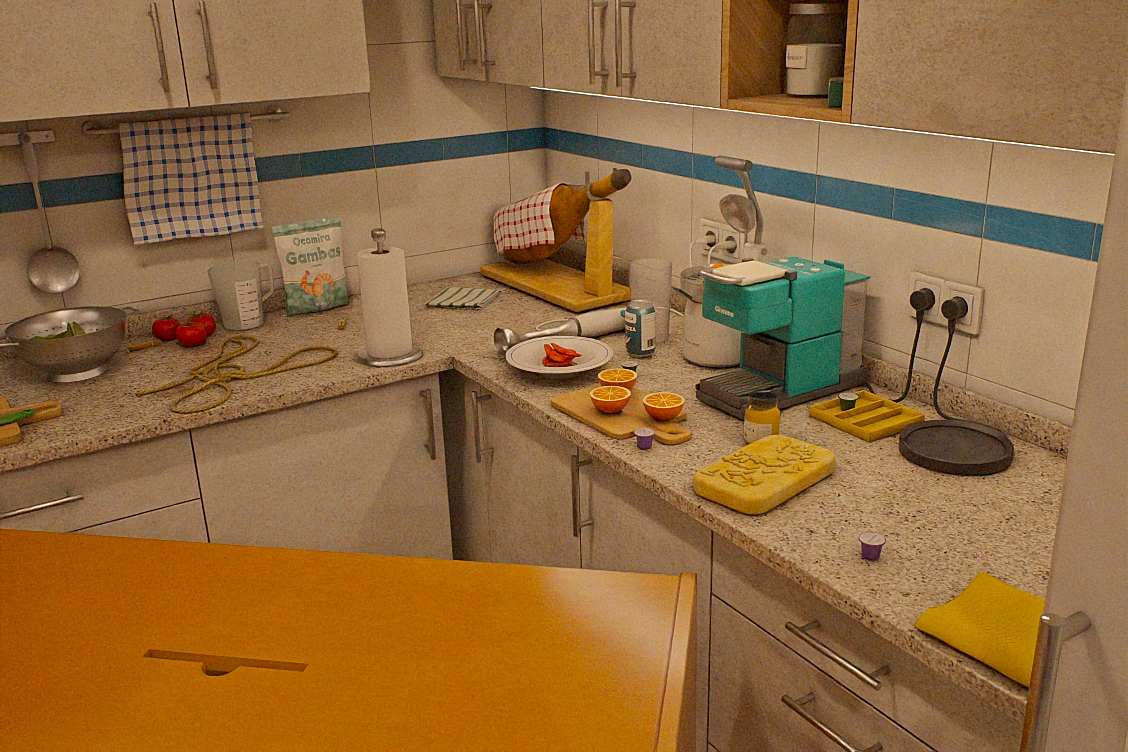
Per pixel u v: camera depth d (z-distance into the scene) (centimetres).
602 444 181.6
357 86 229.3
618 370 202.5
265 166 256.1
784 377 192.7
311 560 165.2
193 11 207.3
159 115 239.9
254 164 248.1
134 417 200.3
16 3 191.1
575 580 157.1
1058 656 95.4
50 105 198.7
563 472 203.7
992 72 132.7
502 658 139.3
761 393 178.3
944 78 139.1
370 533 235.0
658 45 189.7
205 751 123.9
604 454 180.5
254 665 141.4
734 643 165.7
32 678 138.4
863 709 142.5
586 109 273.7
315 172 263.2
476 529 248.4
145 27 203.5
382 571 161.4
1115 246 87.7
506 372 217.4
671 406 184.2
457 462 255.0
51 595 157.8
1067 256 165.1
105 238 241.3
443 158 280.7
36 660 142.2
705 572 168.5
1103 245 88.7
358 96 263.4
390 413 228.8
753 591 158.4
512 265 285.4
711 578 167.9
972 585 132.3
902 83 145.1
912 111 144.6
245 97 217.3
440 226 286.1
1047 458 170.7
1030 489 160.6
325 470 224.4
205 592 157.3
